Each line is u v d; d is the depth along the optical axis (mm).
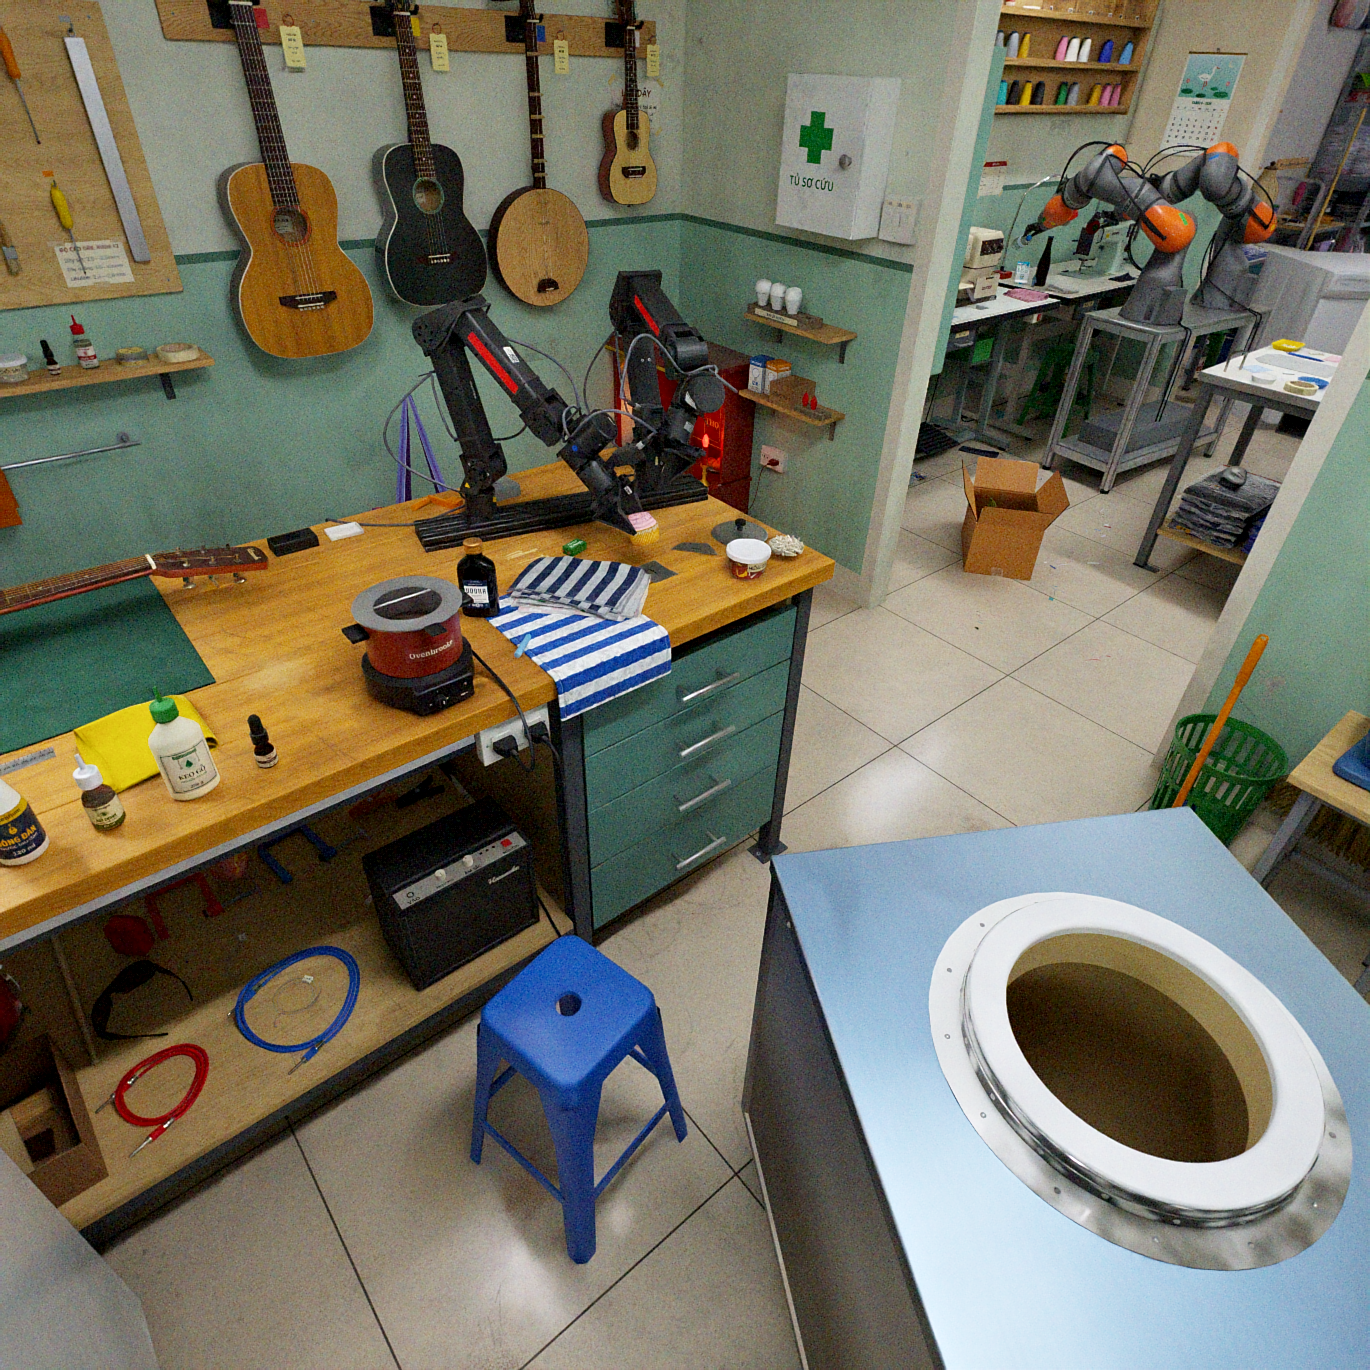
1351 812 1636
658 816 1789
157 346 2360
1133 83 4548
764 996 1325
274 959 1681
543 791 1762
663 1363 1347
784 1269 1340
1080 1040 1288
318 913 1774
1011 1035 936
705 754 1794
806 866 1169
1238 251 4077
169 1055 1510
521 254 2816
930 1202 830
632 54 2732
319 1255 1449
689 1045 1781
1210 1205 802
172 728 1058
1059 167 4615
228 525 2706
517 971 1733
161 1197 1512
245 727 1236
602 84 2813
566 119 2791
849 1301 1010
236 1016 1566
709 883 2131
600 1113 1660
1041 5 3937
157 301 2312
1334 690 2099
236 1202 1510
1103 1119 1313
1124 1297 771
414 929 1539
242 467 2651
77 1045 1525
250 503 2717
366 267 2610
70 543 2448
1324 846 2248
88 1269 1169
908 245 2553
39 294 2135
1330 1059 967
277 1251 1452
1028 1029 1314
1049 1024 1295
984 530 3370
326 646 1408
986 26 2213
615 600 1519
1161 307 3799
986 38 2233
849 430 2980
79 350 2184
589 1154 1345
